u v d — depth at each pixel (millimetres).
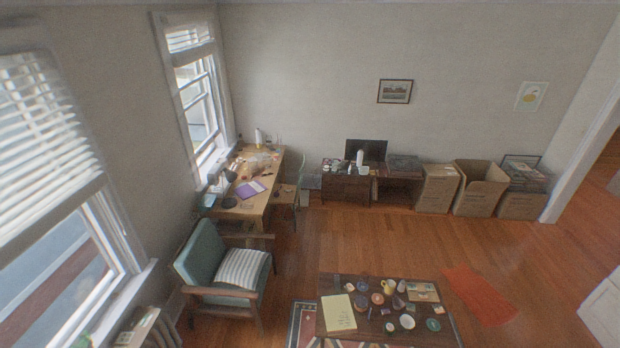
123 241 1787
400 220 3578
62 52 1320
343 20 2974
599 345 2255
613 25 2732
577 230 3403
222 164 2833
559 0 2675
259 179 3085
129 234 1819
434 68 3140
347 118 3570
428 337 1892
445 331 1926
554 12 2743
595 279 2794
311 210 3757
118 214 1715
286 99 3516
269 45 3187
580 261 2988
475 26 2879
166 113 2192
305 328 2392
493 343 2279
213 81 3066
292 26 3056
